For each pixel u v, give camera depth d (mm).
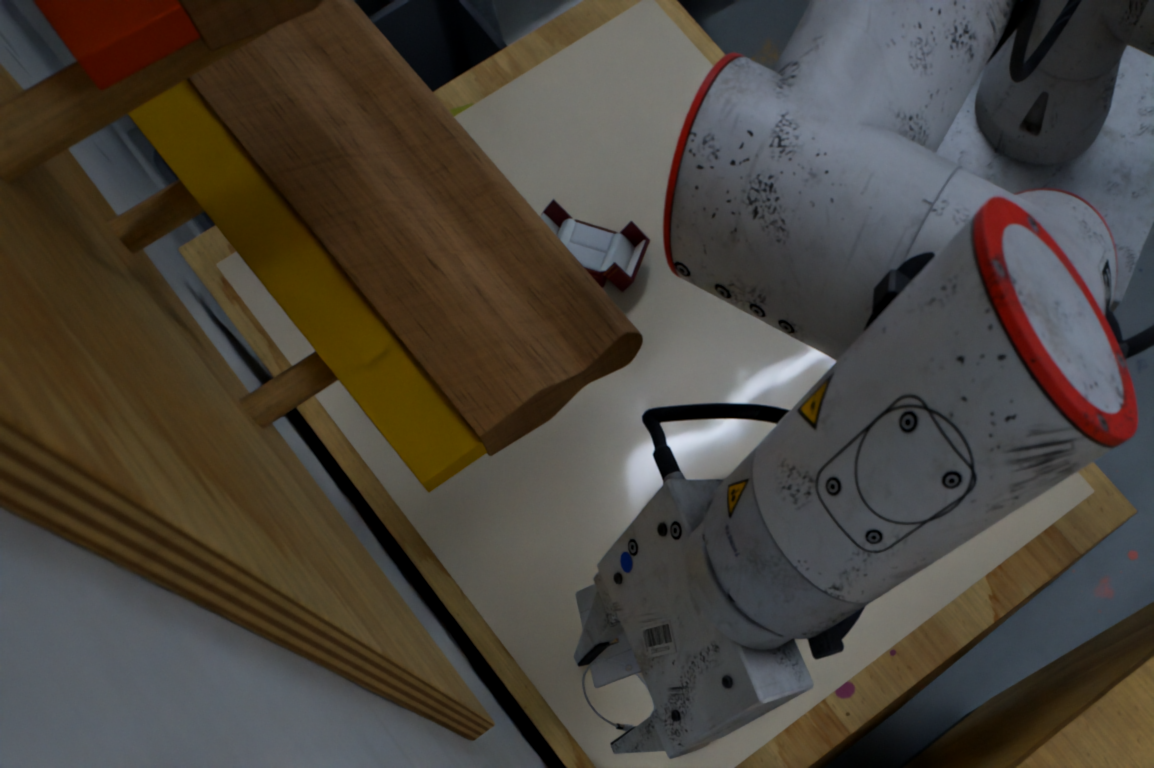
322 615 228
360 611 283
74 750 111
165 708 142
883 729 1495
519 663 639
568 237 682
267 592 203
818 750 633
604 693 636
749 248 279
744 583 273
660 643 351
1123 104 787
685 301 695
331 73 381
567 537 657
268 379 801
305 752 189
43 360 160
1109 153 777
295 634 226
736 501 263
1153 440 1601
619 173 714
